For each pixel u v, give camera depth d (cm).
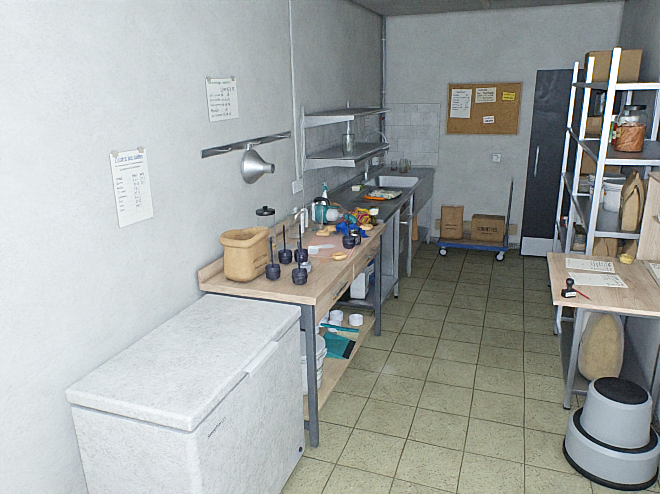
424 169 582.2
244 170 293.8
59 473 187.9
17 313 166.1
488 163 563.8
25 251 166.9
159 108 223.1
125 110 203.9
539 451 263.1
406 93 571.7
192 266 256.6
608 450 236.0
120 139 202.7
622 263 247.0
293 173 364.5
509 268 521.4
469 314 420.0
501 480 244.5
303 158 377.6
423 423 286.6
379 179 545.9
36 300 172.4
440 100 561.5
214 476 176.8
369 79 525.7
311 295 242.5
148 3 211.1
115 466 178.3
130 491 179.6
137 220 215.4
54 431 184.2
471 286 477.5
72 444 192.6
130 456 173.9
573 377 289.1
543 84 501.6
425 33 546.7
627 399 236.7
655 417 277.4
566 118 503.5
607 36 492.0
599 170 253.7
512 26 516.9
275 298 247.4
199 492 169.3
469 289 470.7
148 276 225.6
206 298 249.2
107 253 201.3
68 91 177.5
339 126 447.7
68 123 178.6
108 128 196.3
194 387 175.3
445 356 356.3
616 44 491.4
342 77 446.3
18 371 168.2
